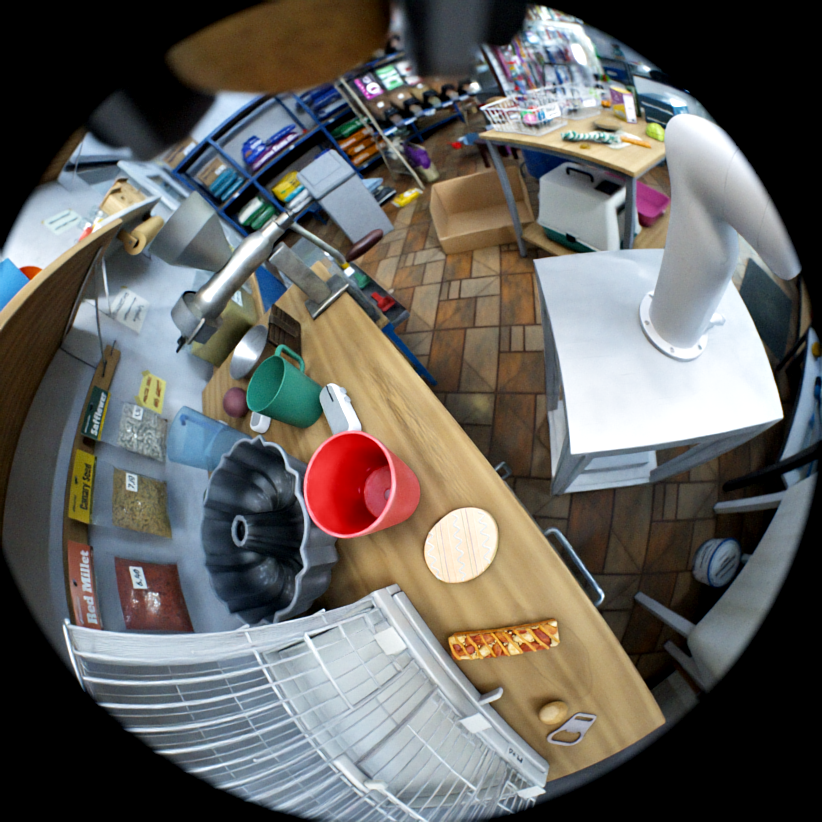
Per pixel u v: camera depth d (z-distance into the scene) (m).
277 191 2.677
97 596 0.158
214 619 0.334
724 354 0.220
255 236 0.392
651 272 0.315
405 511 0.284
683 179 0.099
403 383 0.397
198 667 0.231
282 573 0.370
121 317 0.550
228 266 0.398
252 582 0.364
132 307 0.616
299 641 0.287
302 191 2.836
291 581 0.356
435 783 0.124
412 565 0.299
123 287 0.603
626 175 0.467
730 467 0.588
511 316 1.343
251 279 0.993
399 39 0.920
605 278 0.356
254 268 0.426
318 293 0.529
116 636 0.057
